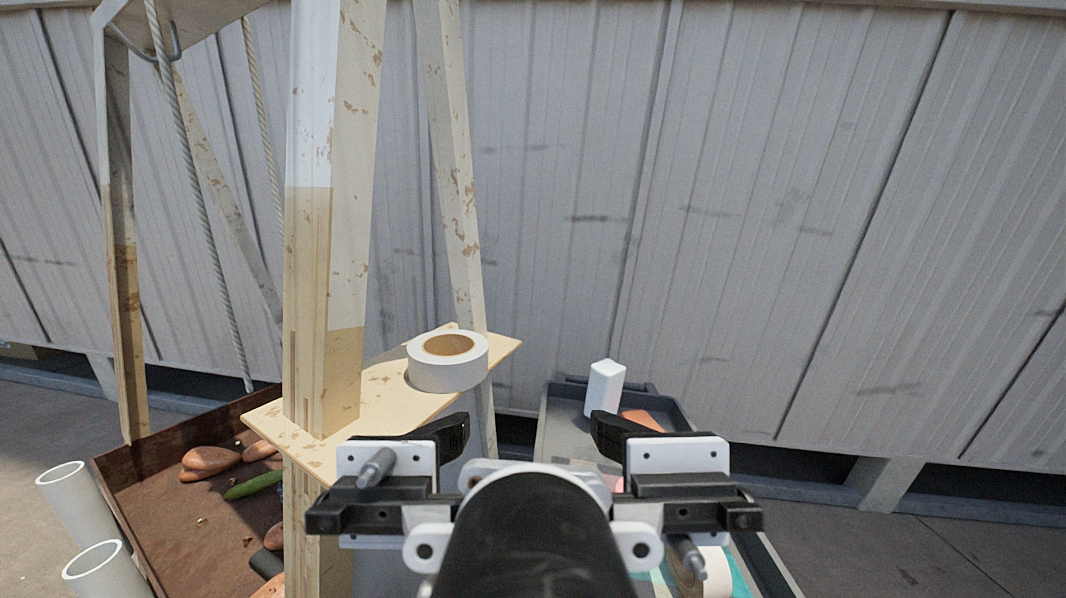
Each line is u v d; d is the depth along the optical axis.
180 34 0.564
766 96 0.958
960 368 1.155
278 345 1.488
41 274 1.550
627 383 1.027
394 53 1.038
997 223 0.994
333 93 0.237
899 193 1.002
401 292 1.334
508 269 1.244
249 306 1.450
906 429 1.278
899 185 0.994
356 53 0.245
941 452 1.295
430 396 0.371
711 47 0.934
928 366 1.179
